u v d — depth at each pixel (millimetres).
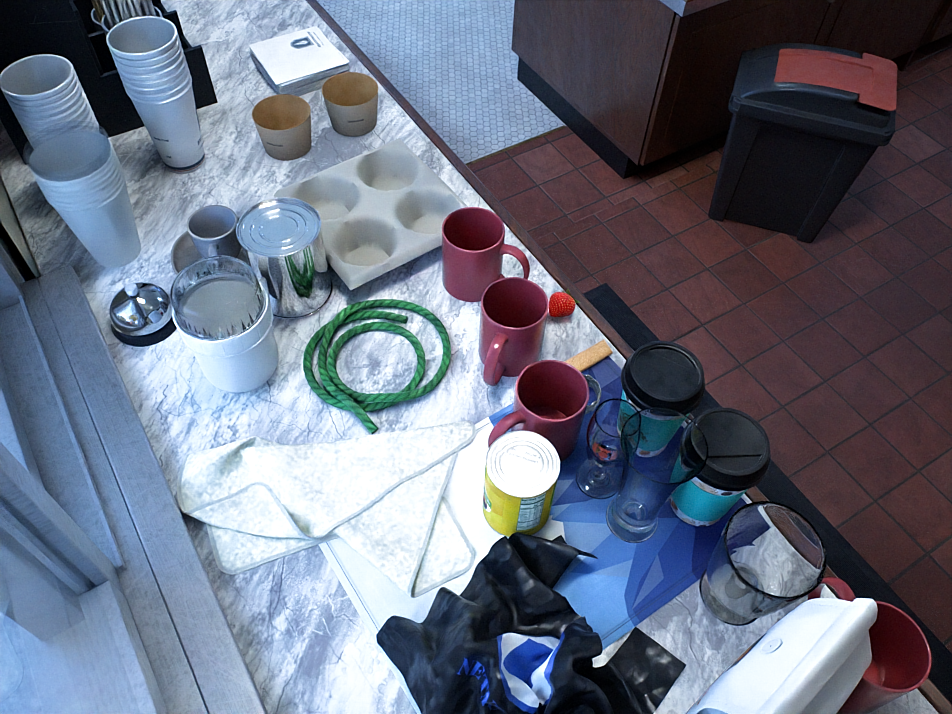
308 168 1196
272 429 928
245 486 877
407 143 1236
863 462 1969
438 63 2906
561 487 891
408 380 974
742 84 2133
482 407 953
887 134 2032
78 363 945
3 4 1018
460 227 1038
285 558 837
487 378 923
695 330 2203
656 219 2459
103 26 1161
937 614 1751
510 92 2815
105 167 948
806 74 2077
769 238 2423
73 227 997
